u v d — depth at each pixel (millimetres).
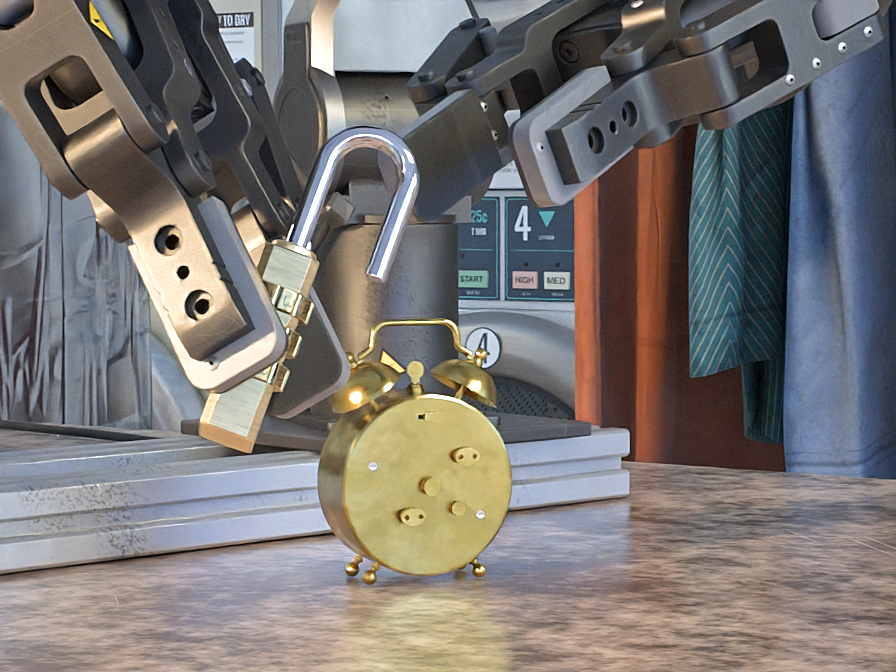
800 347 1212
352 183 970
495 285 3322
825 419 1220
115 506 854
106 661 674
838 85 1196
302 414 995
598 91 563
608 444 1021
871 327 1228
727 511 990
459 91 597
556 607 760
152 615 747
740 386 1448
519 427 977
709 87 563
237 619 740
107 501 852
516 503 987
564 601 771
